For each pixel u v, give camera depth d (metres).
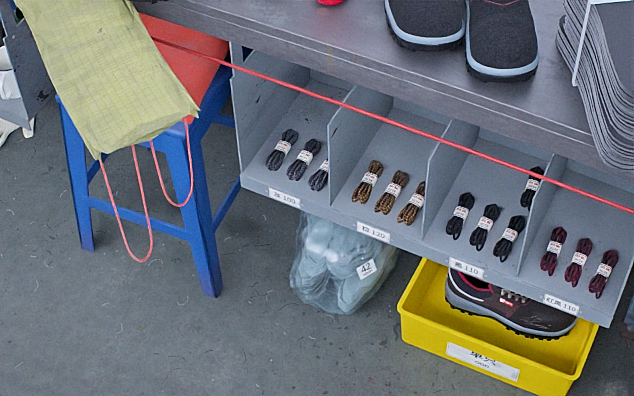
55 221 2.234
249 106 1.760
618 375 1.955
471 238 1.716
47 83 2.082
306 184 1.815
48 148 2.374
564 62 1.439
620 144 1.254
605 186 1.796
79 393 1.960
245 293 2.105
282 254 2.166
